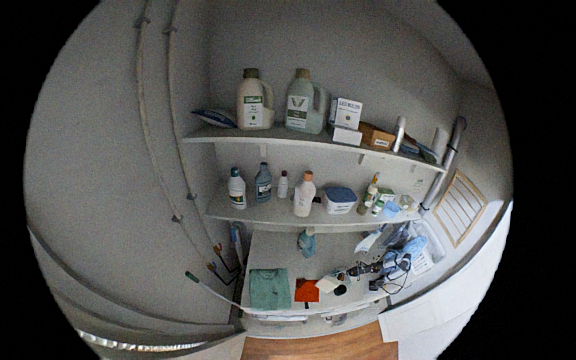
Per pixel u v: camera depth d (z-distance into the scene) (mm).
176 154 460
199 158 644
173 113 359
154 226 347
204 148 684
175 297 371
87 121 100
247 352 715
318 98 621
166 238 401
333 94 597
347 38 402
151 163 335
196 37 353
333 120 518
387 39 324
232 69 563
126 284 175
